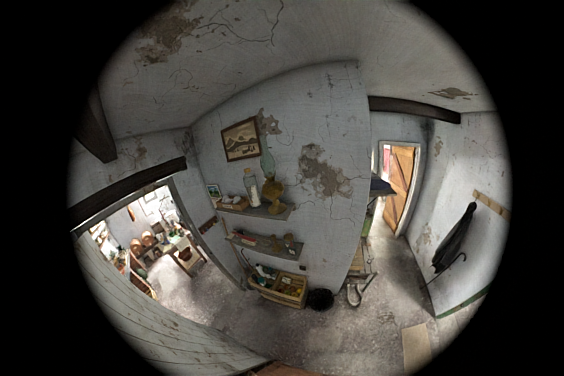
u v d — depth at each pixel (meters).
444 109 0.362
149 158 0.477
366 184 0.531
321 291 1.060
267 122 0.577
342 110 0.431
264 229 0.942
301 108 0.490
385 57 0.207
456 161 0.471
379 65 0.278
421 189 1.235
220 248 1.131
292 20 0.118
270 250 0.818
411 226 1.448
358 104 0.393
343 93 0.394
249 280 1.069
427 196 1.073
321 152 0.550
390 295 0.832
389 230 1.931
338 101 0.419
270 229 0.914
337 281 0.975
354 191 0.570
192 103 0.441
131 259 0.882
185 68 0.181
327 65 0.349
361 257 1.019
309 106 0.473
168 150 0.628
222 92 0.471
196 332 0.327
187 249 1.832
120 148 0.242
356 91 0.368
